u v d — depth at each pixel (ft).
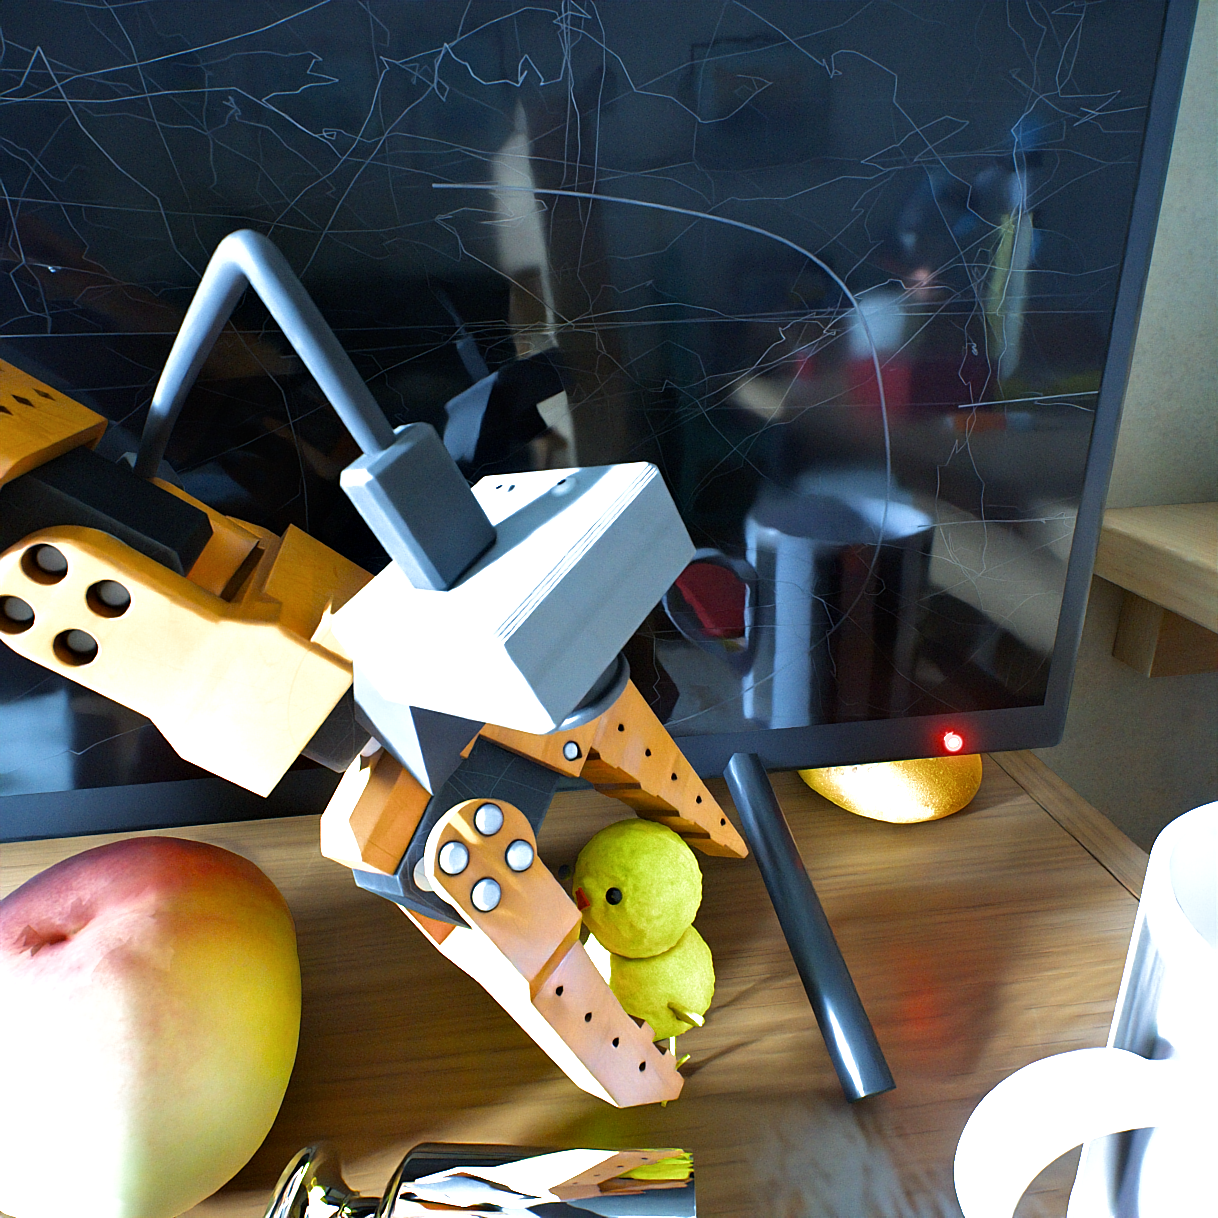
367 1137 0.695
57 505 0.448
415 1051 0.772
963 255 0.704
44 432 0.460
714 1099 0.716
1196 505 1.445
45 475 0.452
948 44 0.647
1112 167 0.693
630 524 0.342
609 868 0.650
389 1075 0.749
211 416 0.684
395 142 0.629
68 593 0.427
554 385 0.705
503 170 0.644
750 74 0.639
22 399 0.485
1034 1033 0.767
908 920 0.906
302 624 0.482
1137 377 1.375
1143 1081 0.417
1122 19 0.654
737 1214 0.627
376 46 0.607
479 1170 0.534
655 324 0.697
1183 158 1.260
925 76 0.653
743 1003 0.810
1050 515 0.799
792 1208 0.630
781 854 0.793
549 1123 0.701
